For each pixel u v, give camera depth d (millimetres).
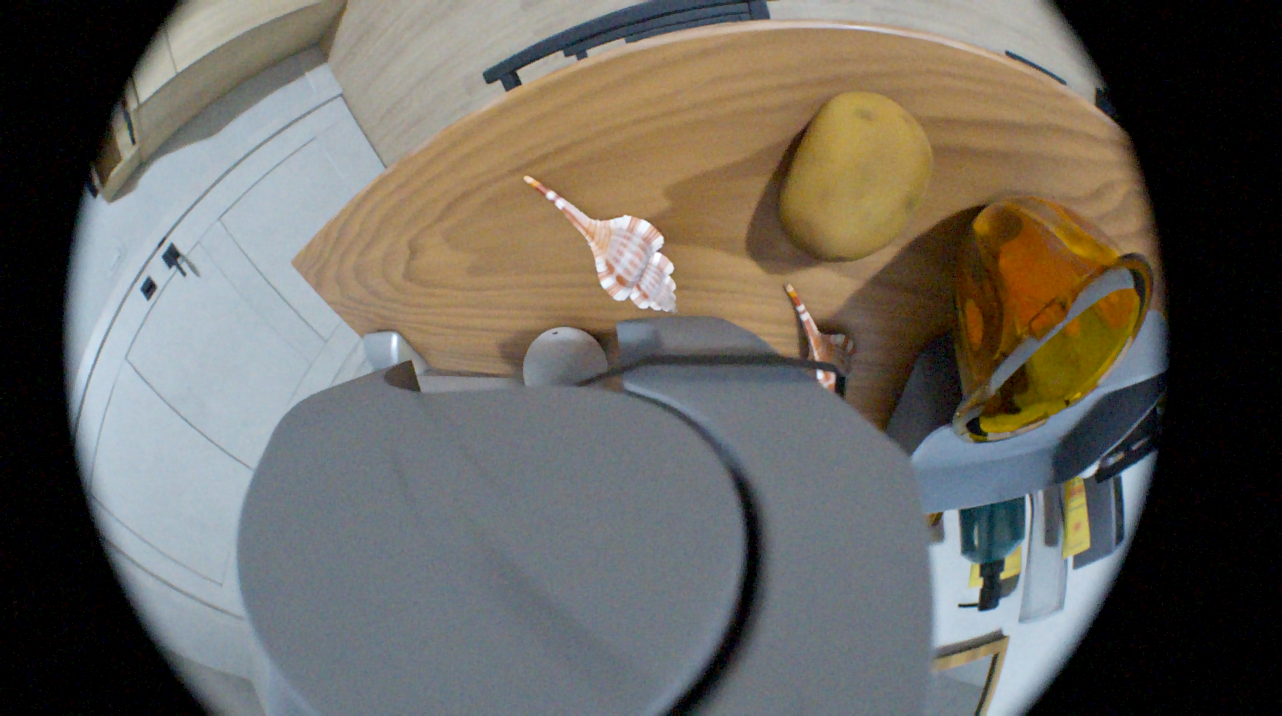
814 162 56
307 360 894
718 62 60
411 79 785
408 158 106
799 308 112
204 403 477
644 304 114
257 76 421
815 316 116
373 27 589
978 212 55
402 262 167
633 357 87
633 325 82
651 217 106
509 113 85
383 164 1131
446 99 851
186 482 340
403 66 739
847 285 100
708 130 76
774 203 87
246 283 640
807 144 57
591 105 79
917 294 89
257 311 692
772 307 121
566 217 115
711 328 59
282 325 793
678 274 122
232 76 287
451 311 195
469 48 690
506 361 229
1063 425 79
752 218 94
